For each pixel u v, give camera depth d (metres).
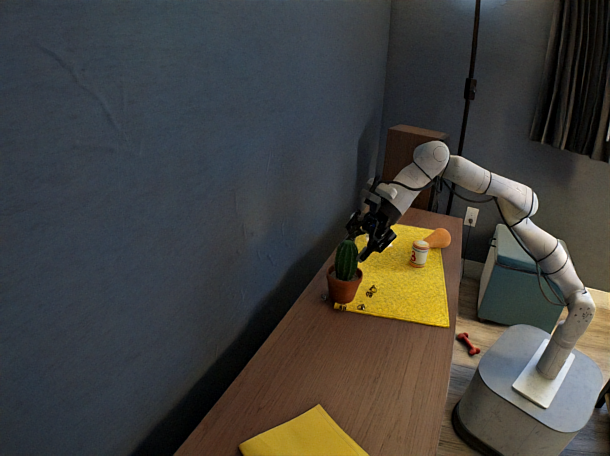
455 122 1.874
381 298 0.927
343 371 0.703
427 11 1.690
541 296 1.542
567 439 0.832
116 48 0.400
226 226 0.764
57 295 0.400
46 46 0.308
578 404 0.898
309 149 1.105
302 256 1.261
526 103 1.663
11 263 0.331
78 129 0.385
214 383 0.850
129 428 0.566
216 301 0.788
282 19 0.767
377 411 0.611
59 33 0.317
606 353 1.461
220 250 0.762
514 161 1.810
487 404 1.031
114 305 0.503
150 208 0.541
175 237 0.614
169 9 0.460
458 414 1.181
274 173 0.921
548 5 1.395
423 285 0.985
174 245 0.616
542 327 1.587
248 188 0.816
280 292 1.140
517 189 0.875
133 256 0.526
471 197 1.994
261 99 0.776
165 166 0.551
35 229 0.356
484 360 1.132
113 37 0.390
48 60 0.317
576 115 1.473
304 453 0.519
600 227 1.697
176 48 0.501
